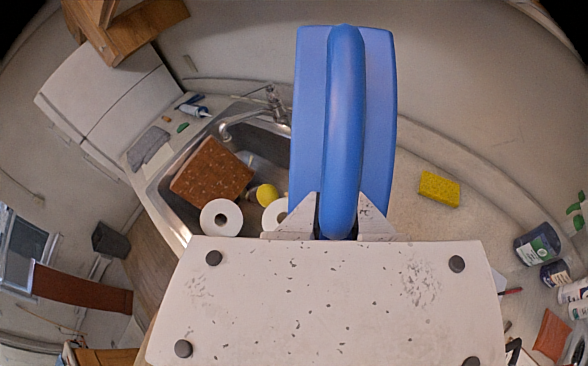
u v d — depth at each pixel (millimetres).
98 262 1623
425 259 51
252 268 60
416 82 309
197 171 604
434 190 396
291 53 439
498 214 347
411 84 322
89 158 1141
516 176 262
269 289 55
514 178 271
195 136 708
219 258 62
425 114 363
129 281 1583
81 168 1107
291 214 102
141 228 1829
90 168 1194
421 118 381
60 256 1134
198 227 646
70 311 1324
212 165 626
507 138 228
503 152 260
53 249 1019
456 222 376
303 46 94
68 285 830
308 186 124
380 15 214
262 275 58
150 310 1409
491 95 195
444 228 379
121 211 1708
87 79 452
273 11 316
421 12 157
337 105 67
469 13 91
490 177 322
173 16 360
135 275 1598
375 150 107
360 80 63
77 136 586
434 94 302
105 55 383
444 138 361
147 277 1556
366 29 80
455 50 181
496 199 344
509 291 260
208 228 610
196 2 331
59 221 1051
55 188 916
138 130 910
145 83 763
